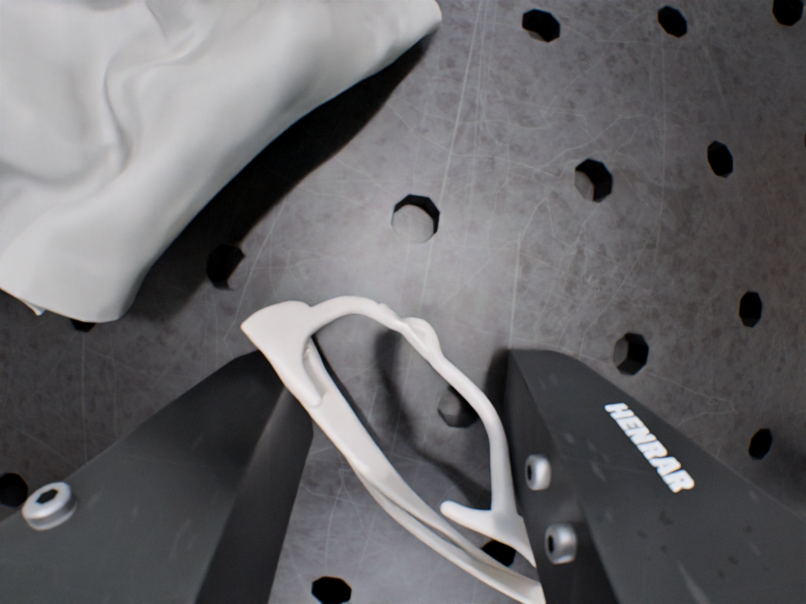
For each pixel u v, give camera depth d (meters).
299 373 0.073
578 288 0.110
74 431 0.103
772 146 0.113
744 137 0.113
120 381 0.104
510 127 0.108
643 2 0.110
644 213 0.111
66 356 0.103
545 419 0.071
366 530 0.109
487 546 0.123
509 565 0.111
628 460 0.059
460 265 0.108
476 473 0.110
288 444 0.080
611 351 0.111
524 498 0.078
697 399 0.113
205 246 0.105
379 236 0.107
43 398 0.103
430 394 0.109
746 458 0.115
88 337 0.103
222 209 0.105
